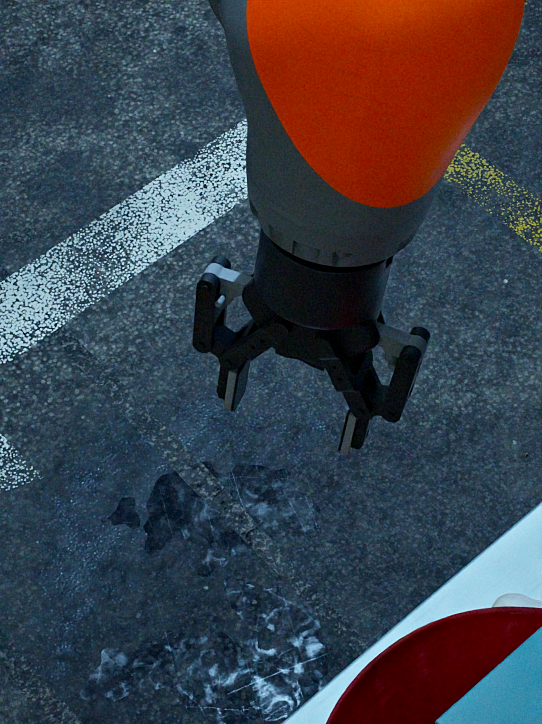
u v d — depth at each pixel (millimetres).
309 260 883
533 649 611
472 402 2583
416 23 747
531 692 598
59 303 2728
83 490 2517
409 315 2685
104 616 2394
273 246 904
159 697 2319
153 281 2746
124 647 2365
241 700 2312
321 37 760
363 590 2404
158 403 2606
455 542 2443
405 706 1212
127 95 2993
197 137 2928
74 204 2850
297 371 2630
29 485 2526
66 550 2459
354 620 2377
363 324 948
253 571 2426
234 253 2774
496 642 1205
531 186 2831
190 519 2480
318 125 795
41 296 2734
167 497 2504
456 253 2754
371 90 765
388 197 836
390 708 1202
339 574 2420
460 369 2620
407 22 745
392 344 957
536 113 2927
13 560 2453
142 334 2684
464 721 595
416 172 826
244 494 2504
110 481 2524
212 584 2416
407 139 798
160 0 3131
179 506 2494
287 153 824
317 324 923
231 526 2470
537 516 1399
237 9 805
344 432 1011
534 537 1387
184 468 2531
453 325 2670
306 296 909
